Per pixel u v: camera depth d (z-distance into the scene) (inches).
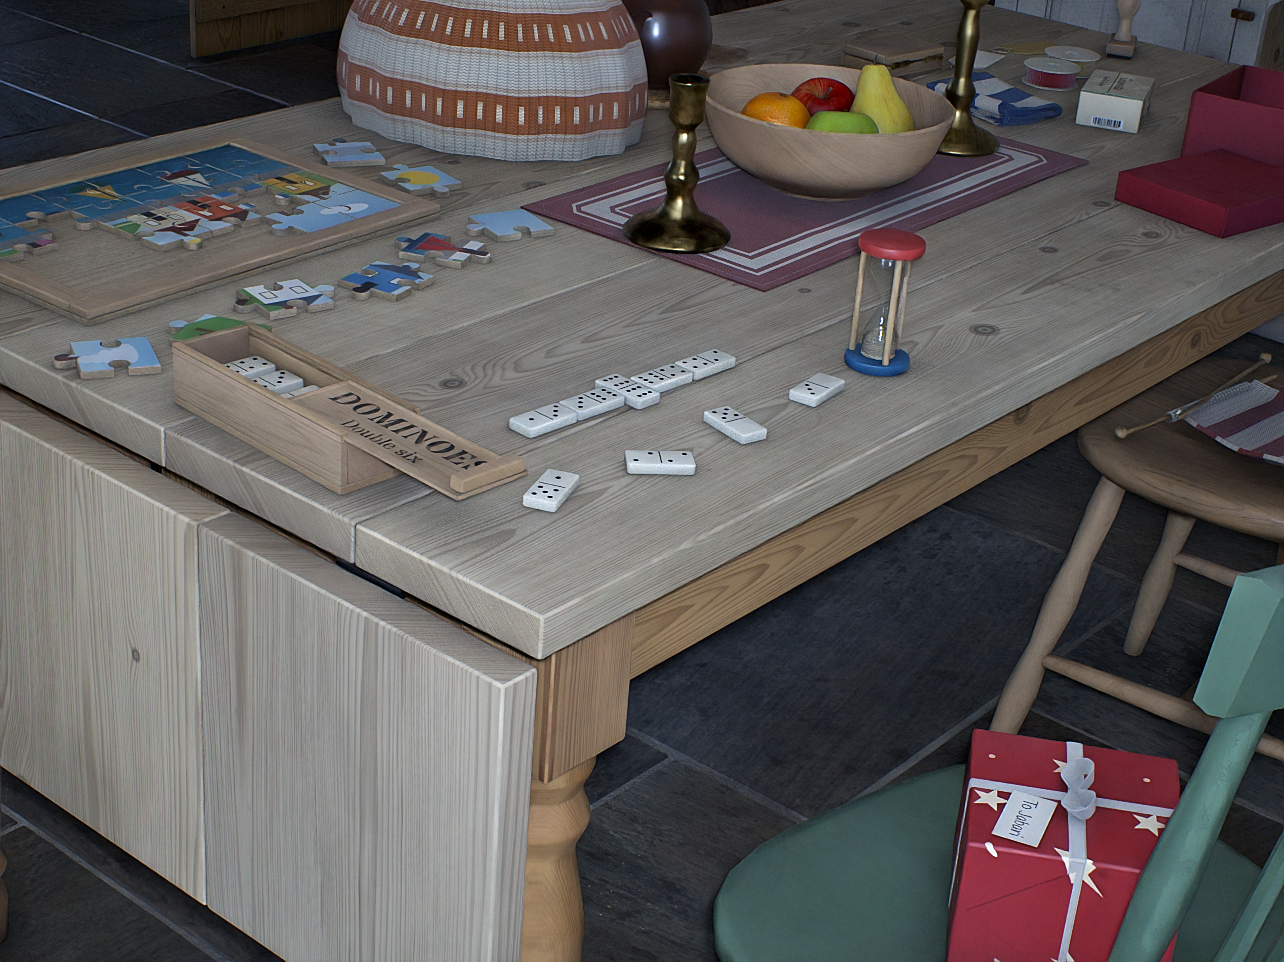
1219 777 42.22
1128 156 87.29
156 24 211.74
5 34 203.97
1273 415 93.39
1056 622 93.76
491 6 78.89
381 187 74.61
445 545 51.51
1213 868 62.24
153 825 60.48
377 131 82.29
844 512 63.53
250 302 64.42
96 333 61.94
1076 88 96.96
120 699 59.57
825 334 66.31
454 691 49.57
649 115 87.47
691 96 70.63
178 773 58.73
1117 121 90.58
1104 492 91.14
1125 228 78.48
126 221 69.62
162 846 60.51
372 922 54.71
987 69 98.95
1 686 63.87
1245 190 80.03
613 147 81.84
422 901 52.97
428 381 60.54
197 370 56.58
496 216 73.53
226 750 56.77
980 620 111.76
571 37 79.26
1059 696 105.20
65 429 59.01
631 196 77.17
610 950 84.48
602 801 94.12
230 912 59.16
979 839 55.33
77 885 85.66
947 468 68.02
